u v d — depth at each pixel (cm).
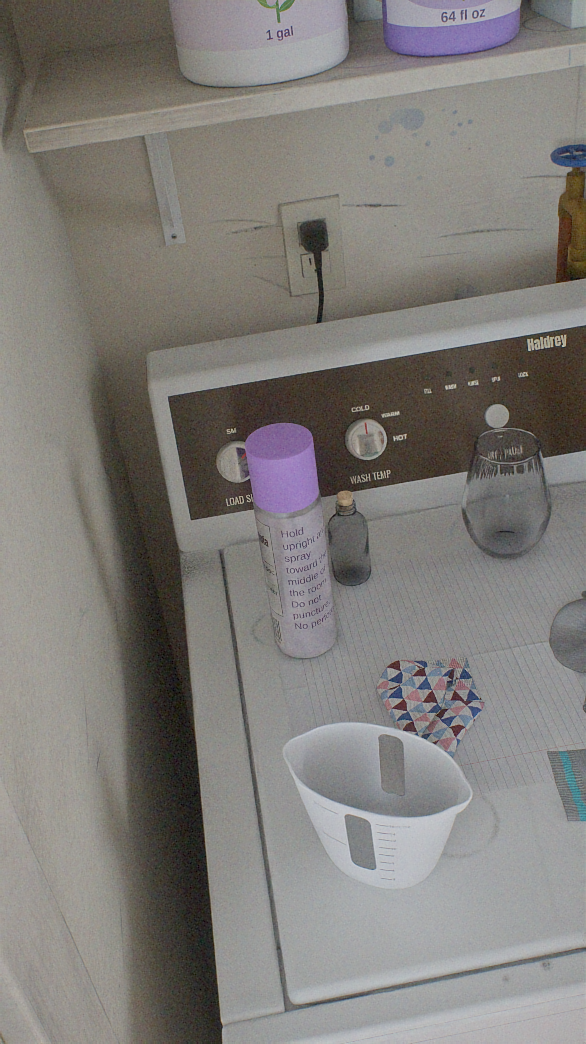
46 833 56.6
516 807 78.2
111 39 103.5
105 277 118.2
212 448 107.1
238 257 119.1
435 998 67.7
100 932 66.2
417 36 84.2
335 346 107.3
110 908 70.9
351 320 111.8
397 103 111.3
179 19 83.2
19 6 100.5
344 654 93.4
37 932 44.9
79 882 62.7
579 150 114.3
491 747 83.0
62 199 112.2
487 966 69.4
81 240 115.2
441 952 69.6
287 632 91.6
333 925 72.1
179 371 106.8
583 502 107.7
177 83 87.6
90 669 79.9
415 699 86.6
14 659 56.3
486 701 87.0
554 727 83.9
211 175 113.0
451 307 111.6
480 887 73.1
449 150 115.2
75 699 71.7
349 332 109.6
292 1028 67.1
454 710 85.3
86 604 83.5
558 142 116.5
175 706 143.4
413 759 73.8
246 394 106.3
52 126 81.2
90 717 76.3
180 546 109.4
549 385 108.8
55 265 100.9
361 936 71.2
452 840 76.5
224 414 106.5
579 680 87.7
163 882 99.7
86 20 102.1
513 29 85.2
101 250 116.2
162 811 108.6
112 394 127.2
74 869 61.9
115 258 117.0
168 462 107.1
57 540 75.6
